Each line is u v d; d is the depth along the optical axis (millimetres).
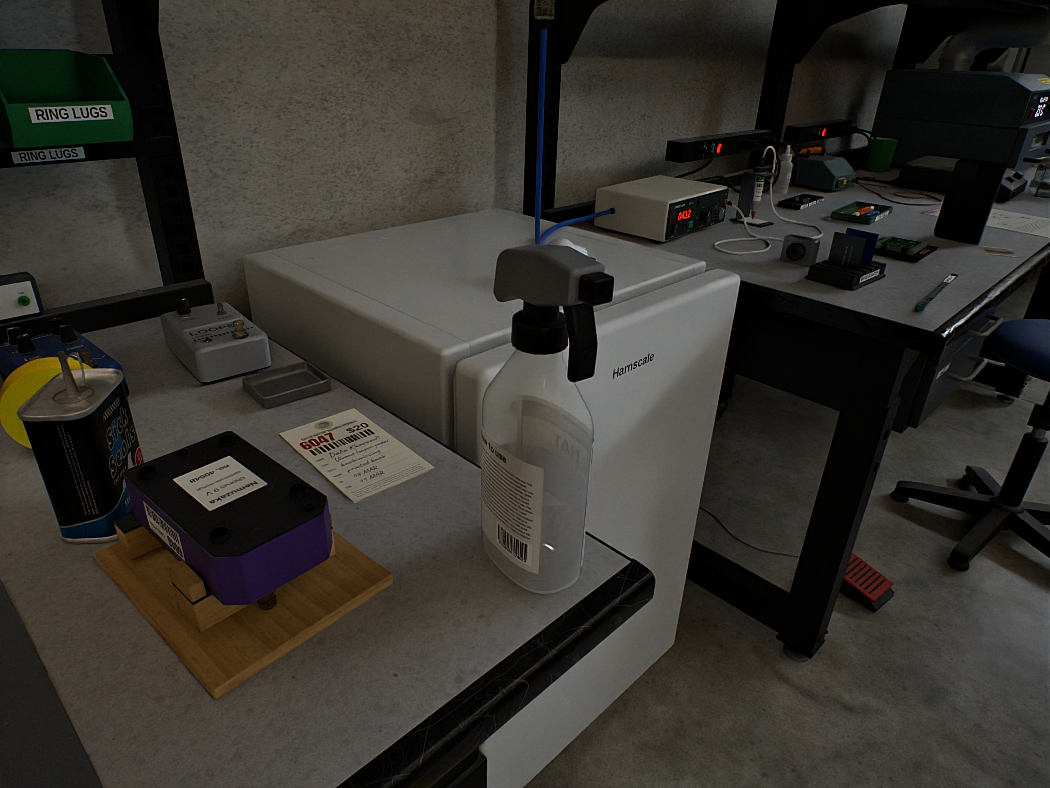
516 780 1079
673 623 1336
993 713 1313
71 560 490
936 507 1901
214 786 347
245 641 418
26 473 582
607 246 1128
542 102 882
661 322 909
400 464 609
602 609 465
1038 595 1603
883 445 1178
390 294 890
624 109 1671
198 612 416
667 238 1288
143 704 388
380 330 809
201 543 400
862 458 1170
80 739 367
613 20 1540
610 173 1717
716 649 1432
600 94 1593
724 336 1058
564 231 1210
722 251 1269
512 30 1352
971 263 1248
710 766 1200
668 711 1296
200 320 782
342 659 419
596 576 491
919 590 1606
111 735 370
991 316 1327
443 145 1330
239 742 369
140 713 382
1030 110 1969
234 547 397
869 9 1707
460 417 747
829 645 1450
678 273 1021
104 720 378
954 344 1240
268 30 1032
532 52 1277
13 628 431
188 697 392
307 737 372
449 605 462
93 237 963
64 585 468
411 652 426
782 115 1954
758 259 1230
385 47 1175
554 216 1380
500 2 1309
